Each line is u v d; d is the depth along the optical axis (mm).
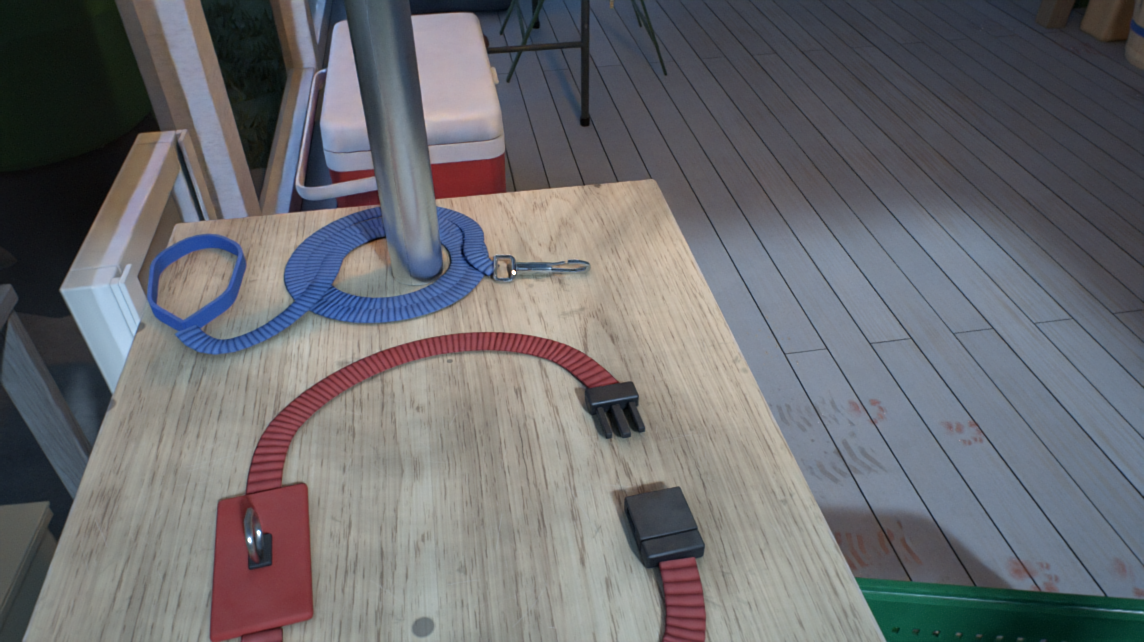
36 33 1299
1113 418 1376
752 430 516
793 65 2531
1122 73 2466
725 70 2503
